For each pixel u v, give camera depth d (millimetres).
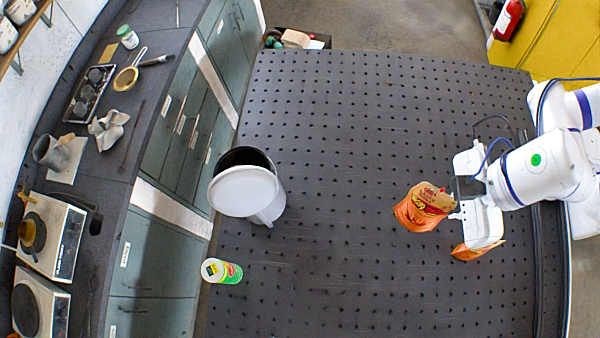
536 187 383
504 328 735
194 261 1457
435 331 772
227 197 641
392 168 1003
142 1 1341
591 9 921
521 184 404
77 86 1131
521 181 403
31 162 922
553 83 457
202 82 1403
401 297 830
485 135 1020
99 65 1165
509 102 1069
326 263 897
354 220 944
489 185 467
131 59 1143
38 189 925
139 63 1106
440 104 1090
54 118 1042
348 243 916
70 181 913
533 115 507
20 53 792
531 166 385
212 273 741
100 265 784
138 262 984
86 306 728
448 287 823
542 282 750
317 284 872
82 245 815
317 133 1083
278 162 1055
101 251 804
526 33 1383
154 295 1081
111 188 893
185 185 1337
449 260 858
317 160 1040
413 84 1137
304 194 1007
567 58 1300
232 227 969
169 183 1197
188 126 1320
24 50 811
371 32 2210
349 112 1107
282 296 865
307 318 832
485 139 1013
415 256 877
